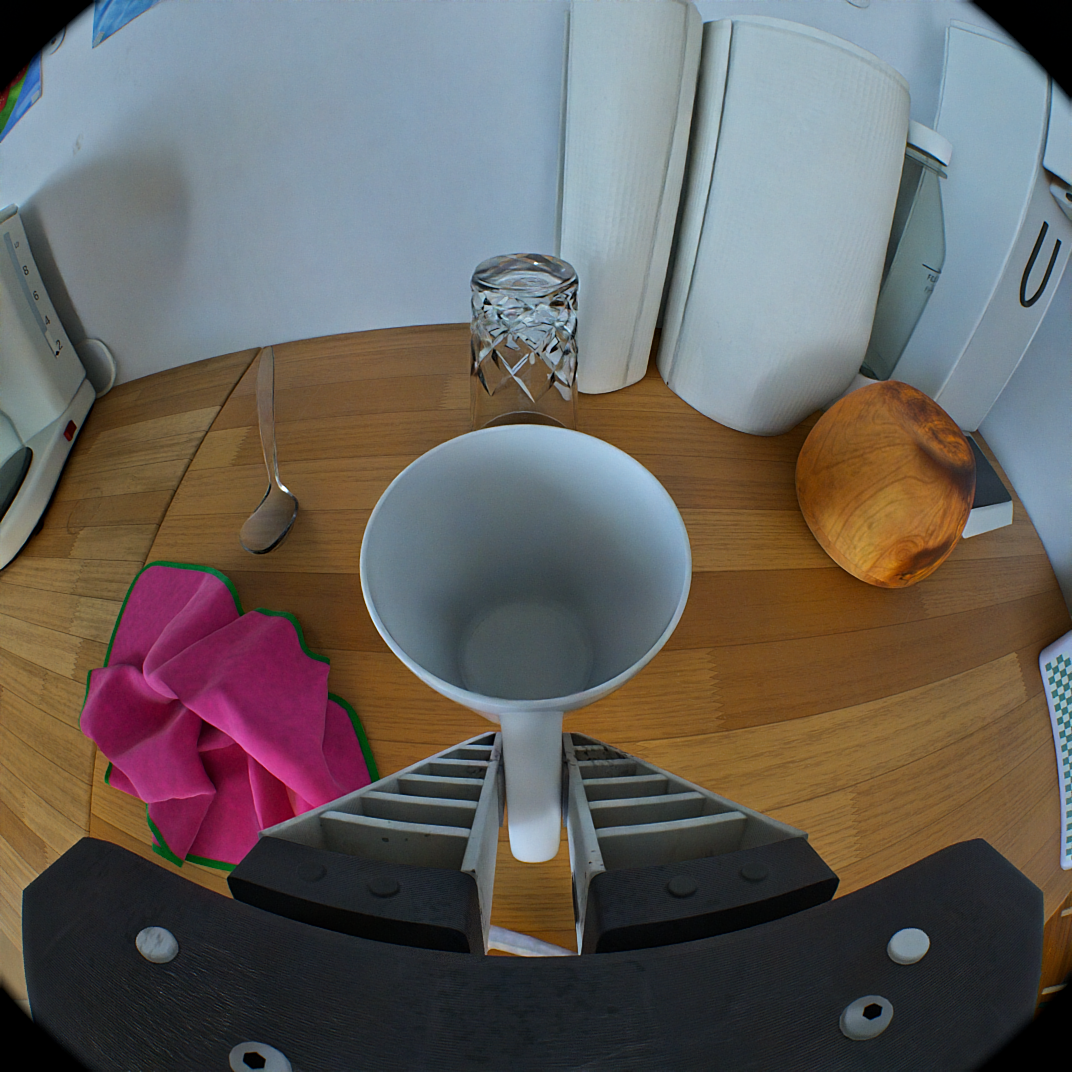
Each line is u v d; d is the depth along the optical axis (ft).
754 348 0.784
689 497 0.839
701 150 0.580
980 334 0.615
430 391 1.005
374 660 0.650
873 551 0.626
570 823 0.280
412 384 1.022
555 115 0.697
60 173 0.383
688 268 0.788
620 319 0.837
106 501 0.823
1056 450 0.723
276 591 0.709
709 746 0.581
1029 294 0.472
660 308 1.159
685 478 0.866
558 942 0.422
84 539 0.753
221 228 0.819
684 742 0.586
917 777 0.506
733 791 0.539
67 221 0.546
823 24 0.313
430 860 0.209
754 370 0.822
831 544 0.702
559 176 0.750
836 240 0.535
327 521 0.794
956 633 0.657
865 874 0.427
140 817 0.443
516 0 0.418
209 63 0.372
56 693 0.526
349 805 0.234
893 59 0.307
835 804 0.507
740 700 0.619
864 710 0.591
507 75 0.602
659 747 0.584
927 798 0.478
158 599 0.678
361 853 0.209
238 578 0.719
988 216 0.406
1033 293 0.464
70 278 0.724
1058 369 0.634
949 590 0.718
